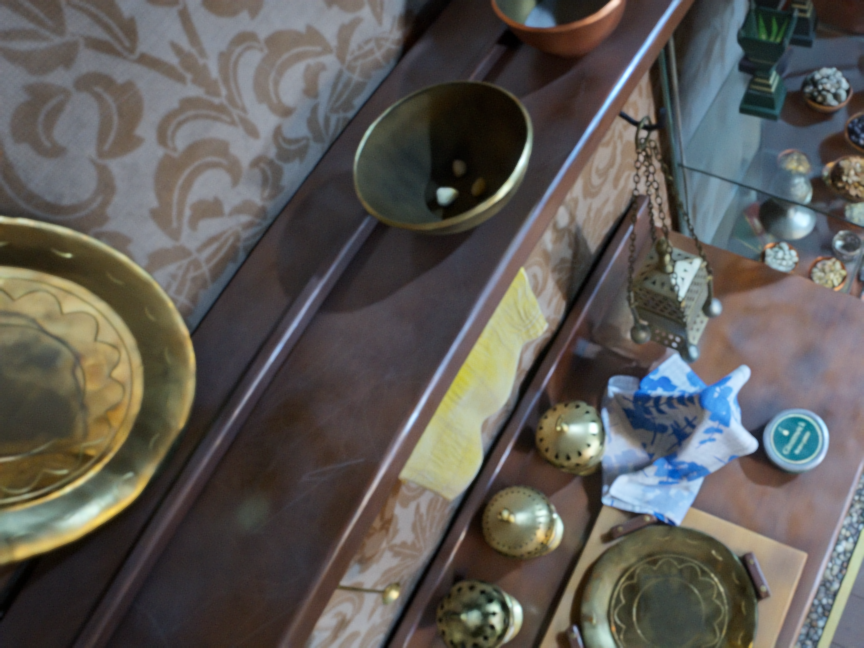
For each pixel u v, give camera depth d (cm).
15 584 32.5
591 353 95.7
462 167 38.5
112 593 29.8
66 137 27.8
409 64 43.6
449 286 36.4
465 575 84.4
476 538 83.5
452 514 82.2
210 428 34.2
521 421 84.6
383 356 35.0
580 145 39.7
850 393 90.6
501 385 58.6
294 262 37.9
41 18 25.1
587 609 79.3
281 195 40.6
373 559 67.9
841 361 92.5
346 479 32.5
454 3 45.7
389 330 35.6
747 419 90.3
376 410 33.9
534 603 83.0
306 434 33.6
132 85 29.6
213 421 34.3
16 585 32.6
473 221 34.4
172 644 29.8
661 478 87.1
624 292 99.1
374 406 34.0
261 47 35.5
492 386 56.8
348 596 65.9
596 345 96.1
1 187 26.1
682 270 74.7
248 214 39.1
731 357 93.9
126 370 31.5
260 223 40.2
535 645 81.0
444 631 75.1
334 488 32.4
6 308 26.3
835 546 160.0
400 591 76.3
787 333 94.7
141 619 30.4
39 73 25.8
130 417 32.2
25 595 31.2
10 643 30.3
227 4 32.5
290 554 31.2
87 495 30.8
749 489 86.7
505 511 72.9
